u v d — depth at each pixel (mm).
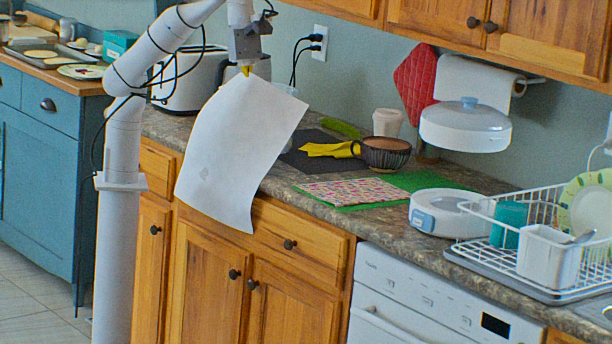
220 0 3173
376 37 3913
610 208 2872
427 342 2993
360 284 3158
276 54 4300
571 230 2946
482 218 3022
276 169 3481
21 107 4816
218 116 3531
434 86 3707
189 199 3596
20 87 4805
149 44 3275
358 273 3151
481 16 3138
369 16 3455
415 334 3022
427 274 2971
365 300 3148
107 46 4876
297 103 3452
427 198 3139
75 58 4900
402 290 3035
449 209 3115
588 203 2917
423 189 3183
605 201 2882
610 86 2889
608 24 2856
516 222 2908
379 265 3088
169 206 3786
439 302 2942
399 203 3277
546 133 3439
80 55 4899
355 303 3178
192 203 3586
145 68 3310
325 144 3707
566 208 2954
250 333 3504
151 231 3782
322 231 3225
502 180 3570
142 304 3939
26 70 4721
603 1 2854
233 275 3487
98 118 4537
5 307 4665
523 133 3501
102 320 3538
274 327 3429
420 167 3631
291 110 3448
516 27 3066
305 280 3325
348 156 3648
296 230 3299
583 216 2928
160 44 3264
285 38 4254
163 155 3752
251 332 3500
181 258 3729
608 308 2701
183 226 3703
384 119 3676
